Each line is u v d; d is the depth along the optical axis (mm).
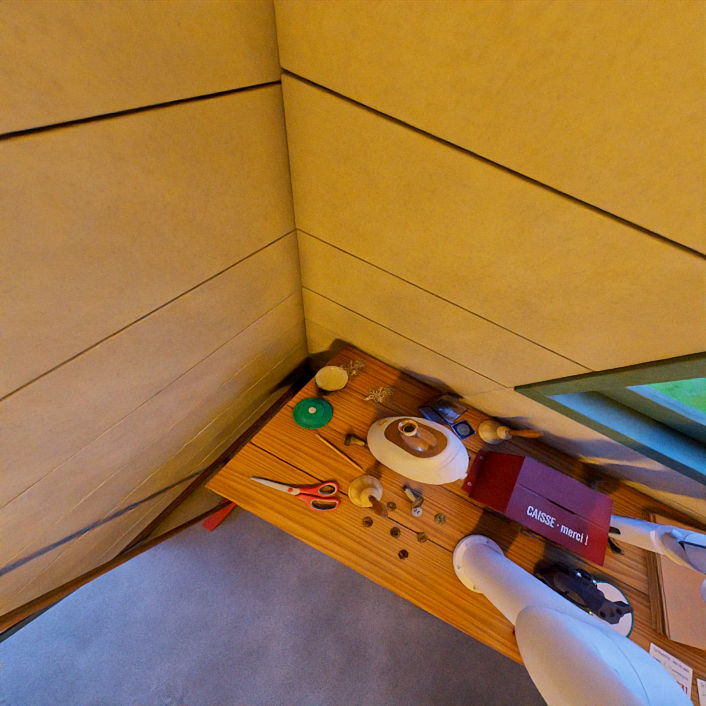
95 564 774
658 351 274
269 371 799
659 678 262
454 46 155
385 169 239
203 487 1201
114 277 222
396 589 483
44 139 140
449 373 575
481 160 201
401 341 545
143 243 221
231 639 992
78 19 122
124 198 187
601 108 149
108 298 231
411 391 681
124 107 155
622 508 634
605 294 246
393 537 521
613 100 145
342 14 165
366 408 637
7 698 843
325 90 210
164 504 928
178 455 675
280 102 229
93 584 995
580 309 274
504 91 161
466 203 232
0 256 158
